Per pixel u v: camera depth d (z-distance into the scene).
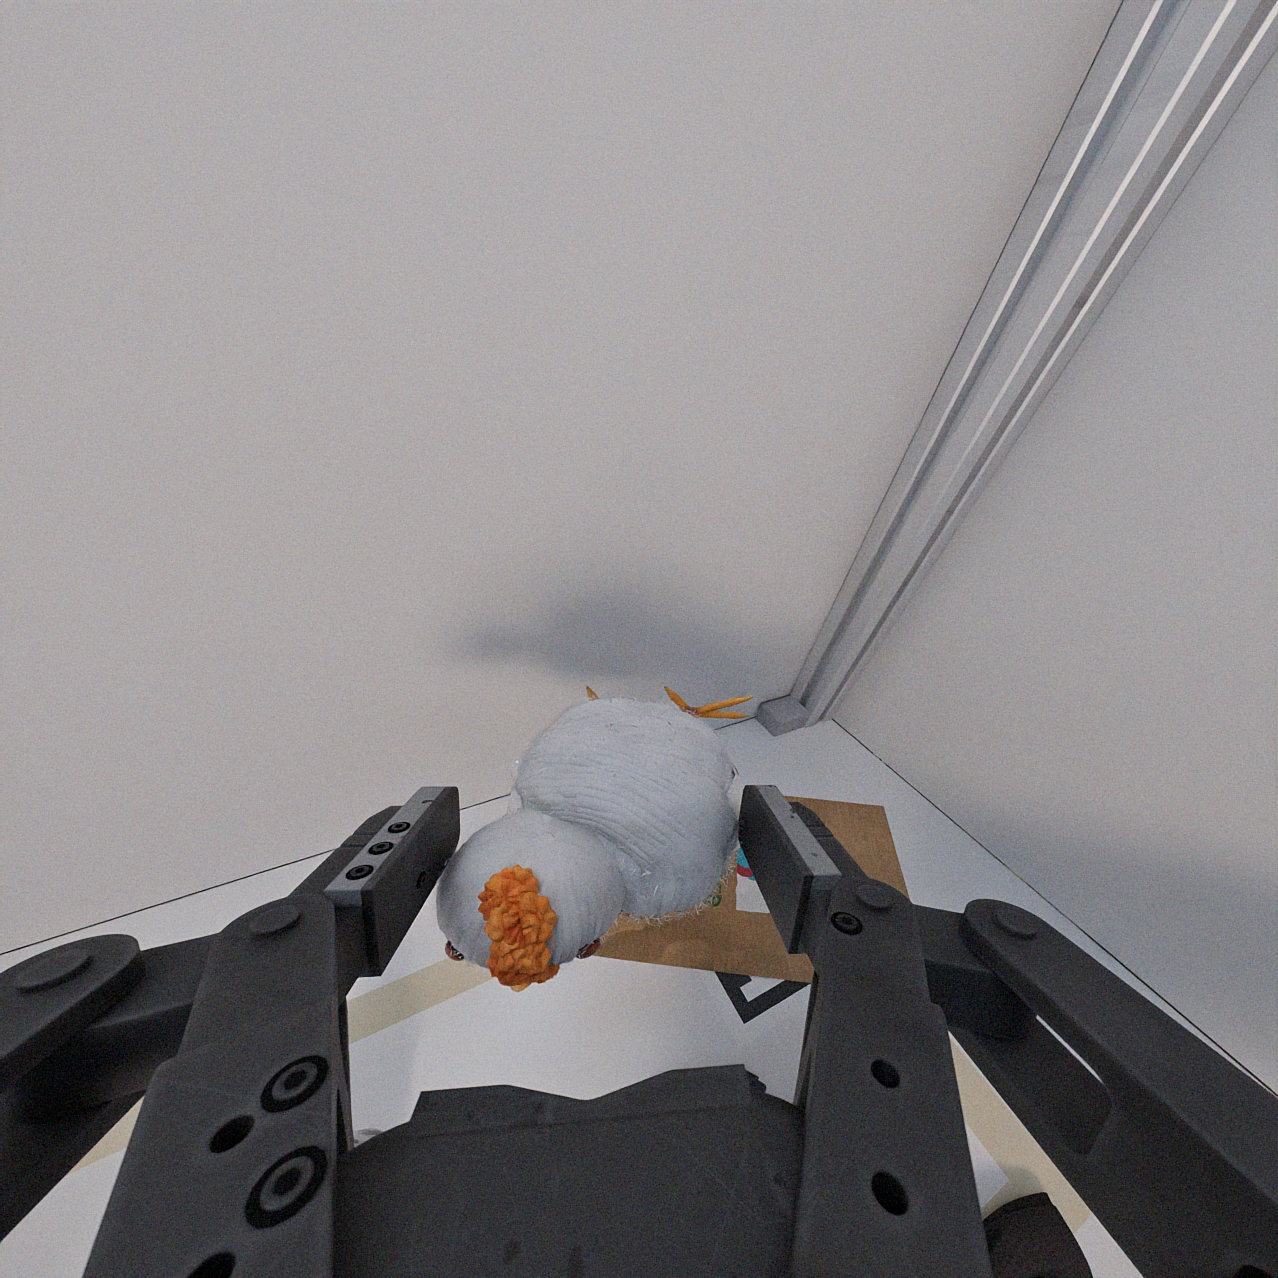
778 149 0.151
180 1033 0.053
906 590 0.351
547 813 0.103
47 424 0.131
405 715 0.281
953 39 0.148
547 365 0.171
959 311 0.225
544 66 0.119
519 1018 0.282
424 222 0.131
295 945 0.056
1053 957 0.061
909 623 0.376
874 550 0.332
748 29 0.129
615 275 0.159
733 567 0.302
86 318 0.120
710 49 0.129
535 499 0.209
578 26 0.117
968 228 0.196
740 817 0.114
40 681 0.182
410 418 0.166
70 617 0.170
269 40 0.102
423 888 0.087
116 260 0.115
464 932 0.085
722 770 0.118
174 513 0.159
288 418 0.152
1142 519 0.230
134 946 0.055
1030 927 0.065
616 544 0.248
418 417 0.167
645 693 0.377
